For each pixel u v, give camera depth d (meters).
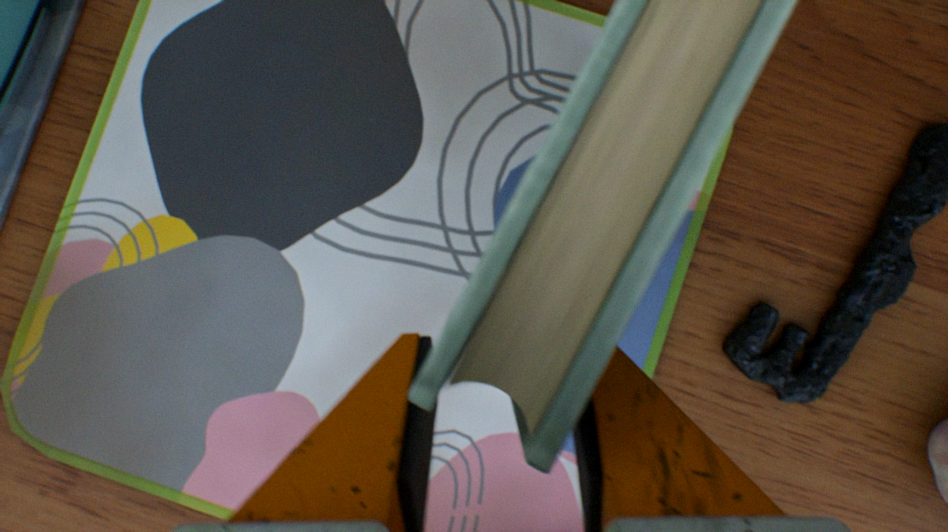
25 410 0.299
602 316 0.087
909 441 0.294
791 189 0.301
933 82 0.302
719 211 0.301
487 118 0.302
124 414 0.298
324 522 0.082
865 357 0.296
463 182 0.301
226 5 0.308
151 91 0.306
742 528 0.076
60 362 0.300
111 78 0.307
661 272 0.296
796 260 0.299
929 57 0.303
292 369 0.298
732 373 0.297
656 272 0.296
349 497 0.087
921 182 0.293
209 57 0.306
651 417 0.095
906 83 0.302
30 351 0.301
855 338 0.288
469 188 0.300
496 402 0.295
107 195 0.304
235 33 0.307
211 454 0.297
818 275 0.299
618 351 0.108
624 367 0.105
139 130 0.305
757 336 0.290
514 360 0.090
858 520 0.293
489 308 0.091
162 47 0.307
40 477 0.302
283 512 0.085
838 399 0.296
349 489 0.088
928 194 0.293
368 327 0.298
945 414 0.294
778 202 0.301
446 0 0.305
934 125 0.301
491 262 0.088
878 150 0.301
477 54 0.304
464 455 0.294
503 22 0.304
